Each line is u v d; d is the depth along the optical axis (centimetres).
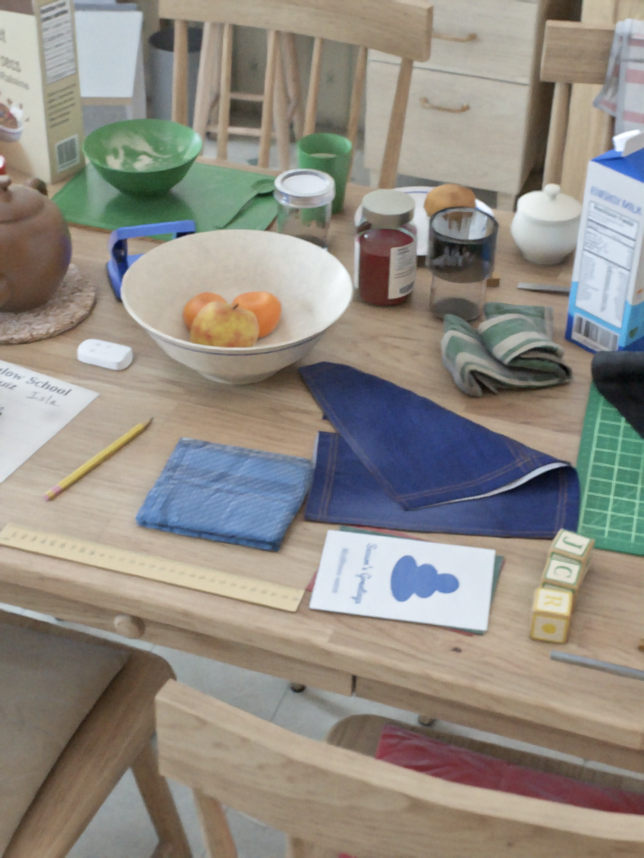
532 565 142.3
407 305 179.3
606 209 161.7
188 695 104.8
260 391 164.3
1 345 170.4
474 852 99.5
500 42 317.9
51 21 190.4
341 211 197.8
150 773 178.4
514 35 316.1
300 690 230.4
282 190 183.0
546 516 147.6
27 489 149.8
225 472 150.8
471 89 326.0
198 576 139.6
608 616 137.0
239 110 398.5
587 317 170.0
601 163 159.7
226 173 204.4
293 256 172.3
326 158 190.7
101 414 160.2
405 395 160.6
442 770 156.2
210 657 148.3
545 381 166.0
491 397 164.4
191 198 198.4
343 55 379.7
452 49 322.4
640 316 167.1
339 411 160.5
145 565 140.6
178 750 106.7
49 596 151.2
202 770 106.5
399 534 145.3
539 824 96.5
